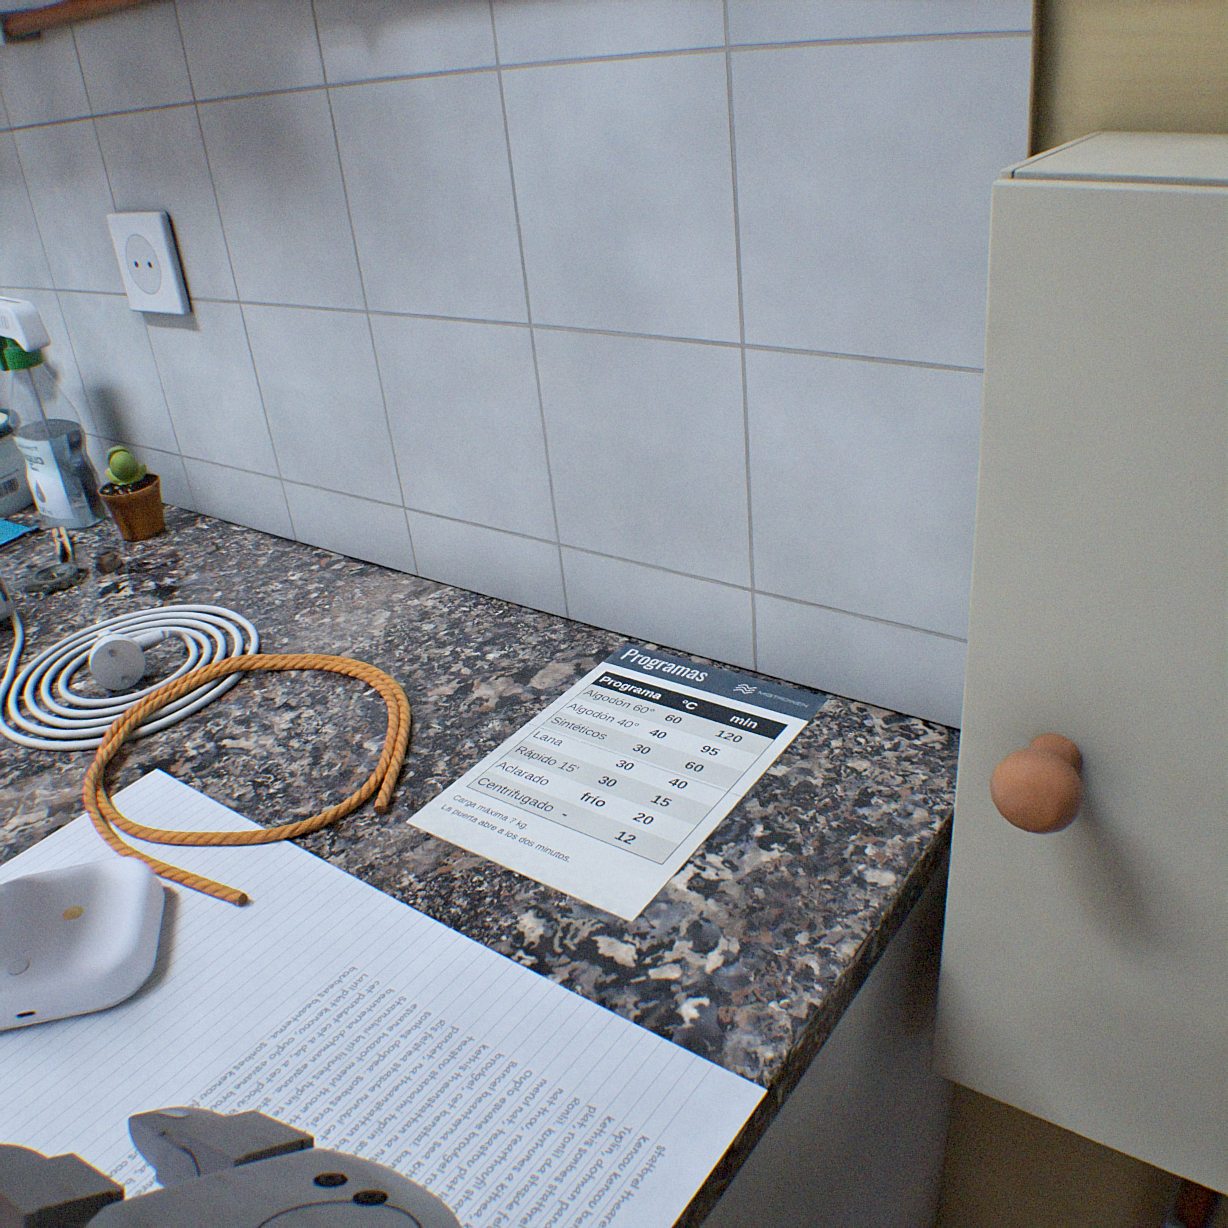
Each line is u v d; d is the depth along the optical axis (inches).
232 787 24.60
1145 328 13.21
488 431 28.74
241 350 33.82
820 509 23.62
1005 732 17.03
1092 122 17.42
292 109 27.88
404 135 26.00
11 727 27.74
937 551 22.33
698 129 21.38
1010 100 17.69
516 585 30.76
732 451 24.35
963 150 18.53
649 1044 17.31
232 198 30.90
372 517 33.44
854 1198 23.21
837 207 20.39
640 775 23.62
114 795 24.65
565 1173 15.36
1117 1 16.36
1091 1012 18.36
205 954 19.91
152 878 20.81
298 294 30.97
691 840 21.59
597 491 27.33
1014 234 13.69
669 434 25.20
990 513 15.60
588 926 19.82
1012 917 18.53
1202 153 14.26
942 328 20.21
